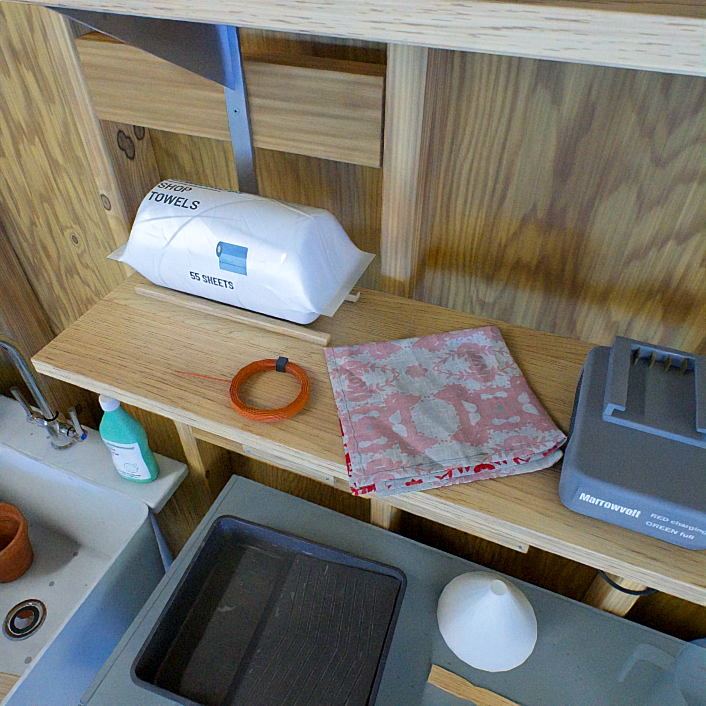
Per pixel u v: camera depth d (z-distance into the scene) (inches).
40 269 43.72
